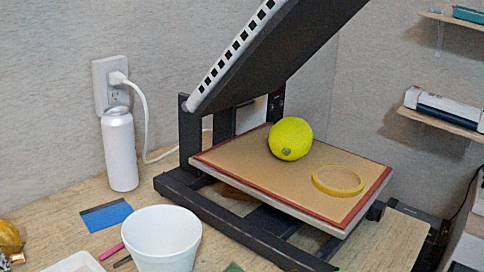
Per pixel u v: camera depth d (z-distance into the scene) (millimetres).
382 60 1412
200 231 465
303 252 517
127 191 704
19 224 568
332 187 534
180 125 694
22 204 622
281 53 522
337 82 1595
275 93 781
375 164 606
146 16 731
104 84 671
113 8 659
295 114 1407
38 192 648
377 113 1505
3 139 555
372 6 1359
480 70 1126
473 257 879
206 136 966
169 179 690
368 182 549
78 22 609
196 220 490
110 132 637
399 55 1352
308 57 636
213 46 927
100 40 663
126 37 710
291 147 561
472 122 973
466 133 971
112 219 615
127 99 729
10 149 573
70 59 624
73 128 678
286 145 562
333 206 488
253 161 600
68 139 676
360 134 1595
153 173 778
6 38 503
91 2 615
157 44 782
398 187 1532
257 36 437
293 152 564
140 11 714
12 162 583
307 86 1415
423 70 1299
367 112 1538
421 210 1476
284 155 571
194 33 859
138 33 731
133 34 721
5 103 540
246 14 987
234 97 583
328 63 1509
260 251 545
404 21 1287
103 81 667
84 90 672
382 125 1505
